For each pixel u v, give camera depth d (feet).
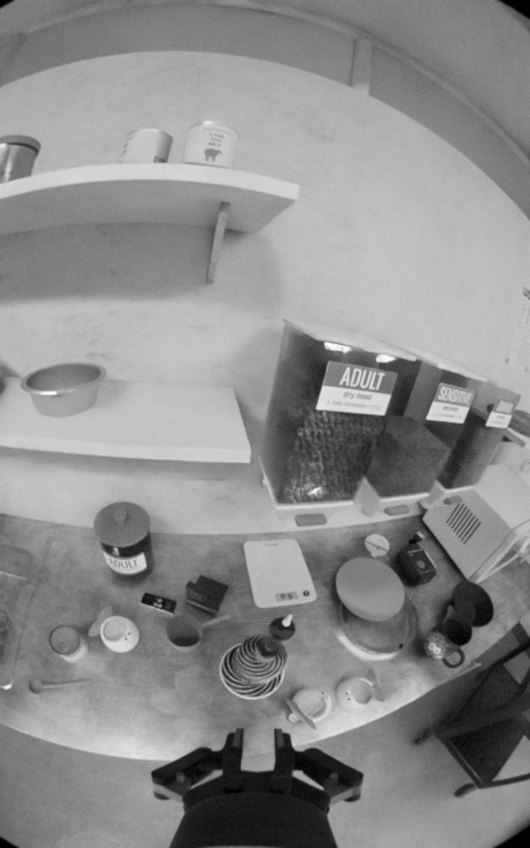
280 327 1.769
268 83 0.862
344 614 1.932
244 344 1.782
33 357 1.496
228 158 0.838
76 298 1.404
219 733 0.973
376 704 1.172
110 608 1.557
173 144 1.049
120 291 1.457
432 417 1.513
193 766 0.260
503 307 1.970
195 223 1.298
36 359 1.509
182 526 2.479
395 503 1.909
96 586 1.777
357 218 1.465
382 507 1.932
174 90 0.809
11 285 1.220
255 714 1.132
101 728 0.792
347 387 1.296
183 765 0.253
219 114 0.977
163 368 1.753
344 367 1.241
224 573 2.203
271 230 1.448
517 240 1.606
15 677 0.823
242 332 1.741
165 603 1.788
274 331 1.775
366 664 1.499
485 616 1.679
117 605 1.689
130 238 1.312
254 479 2.348
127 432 1.188
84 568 1.886
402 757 1.669
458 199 1.404
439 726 2.039
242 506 2.481
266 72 0.800
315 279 1.646
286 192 0.748
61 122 0.726
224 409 1.575
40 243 1.157
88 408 1.294
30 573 1.623
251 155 1.172
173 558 2.239
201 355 1.763
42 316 1.390
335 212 1.432
